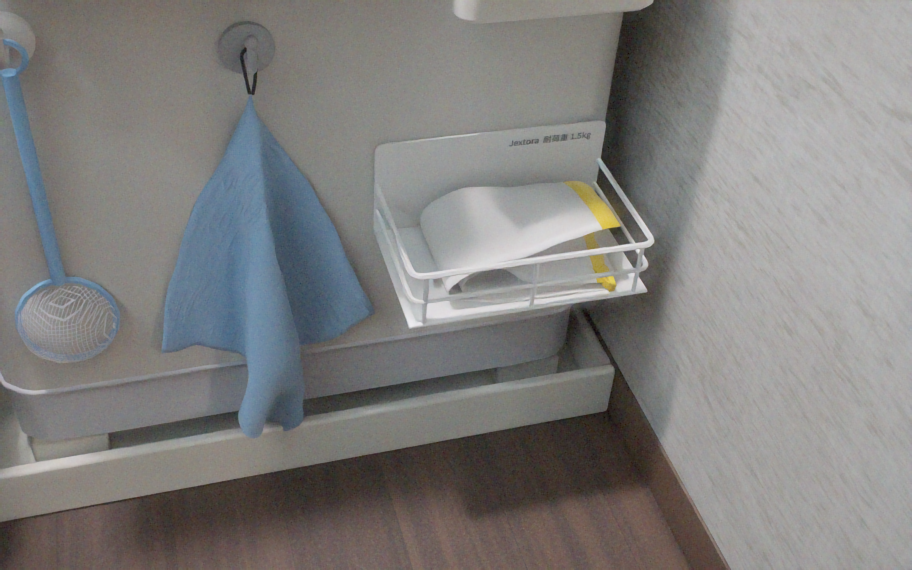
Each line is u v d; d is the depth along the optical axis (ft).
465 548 3.282
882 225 2.198
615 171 3.436
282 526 3.301
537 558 3.271
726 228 2.809
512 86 2.886
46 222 2.693
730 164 2.744
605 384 3.641
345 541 3.274
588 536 3.344
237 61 2.578
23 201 2.689
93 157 2.666
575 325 3.814
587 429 3.677
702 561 3.193
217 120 2.698
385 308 3.268
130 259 2.890
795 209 2.491
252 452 3.359
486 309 2.832
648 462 3.474
